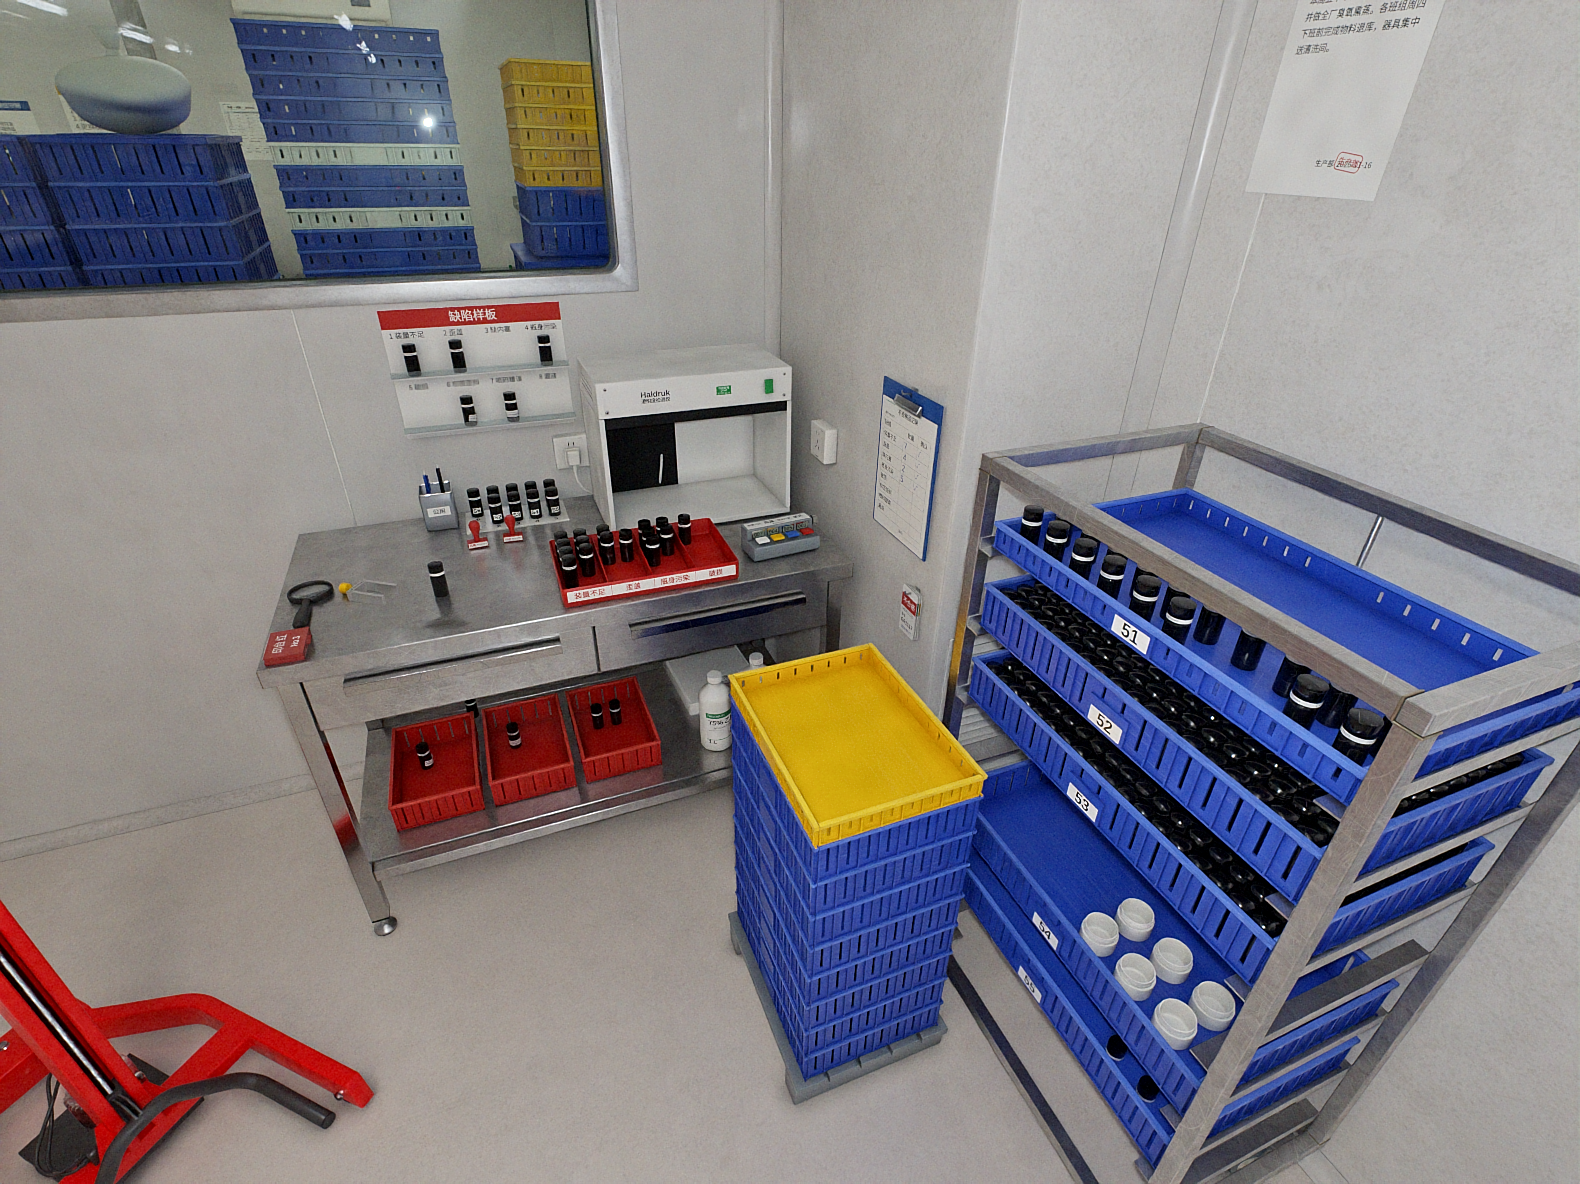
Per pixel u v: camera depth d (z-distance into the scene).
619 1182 1.395
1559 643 0.962
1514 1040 1.091
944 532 1.494
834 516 1.977
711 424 2.078
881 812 1.172
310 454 1.831
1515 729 0.835
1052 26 1.098
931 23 1.256
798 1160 1.429
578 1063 1.572
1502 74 0.915
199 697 2.003
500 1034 1.620
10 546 1.695
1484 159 0.945
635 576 1.711
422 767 1.992
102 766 1.995
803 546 1.820
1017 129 1.149
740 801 1.548
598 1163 1.420
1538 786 1.010
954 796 1.225
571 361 1.952
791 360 2.054
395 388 1.827
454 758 2.033
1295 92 1.133
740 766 1.507
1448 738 0.775
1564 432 0.921
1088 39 1.126
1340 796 0.760
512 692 2.346
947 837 1.269
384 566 1.741
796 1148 1.446
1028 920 1.480
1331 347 1.153
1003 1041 1.469
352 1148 1.435
